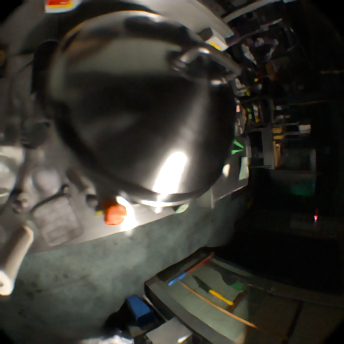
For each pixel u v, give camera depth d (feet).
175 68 0.485
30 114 0.907
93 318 3.219
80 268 3.292
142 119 0.480
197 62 0.564
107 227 1.482
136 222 1.709
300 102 5.495
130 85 0.433
